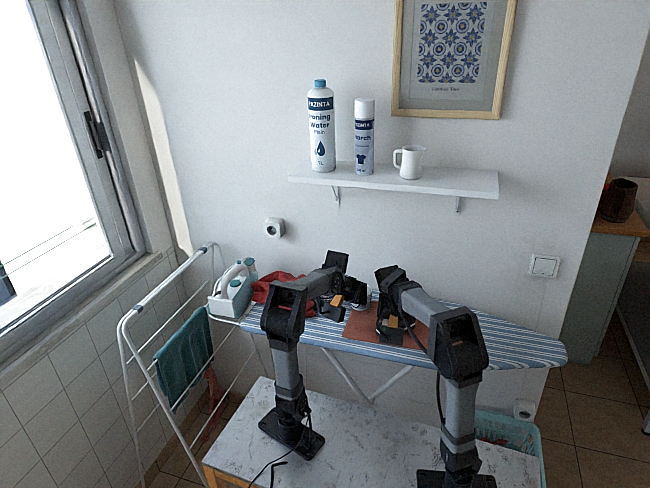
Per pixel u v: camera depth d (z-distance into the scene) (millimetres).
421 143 1293
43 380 1310
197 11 1316
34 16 1192
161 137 1585
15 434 1244
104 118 1449
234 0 1265
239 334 1977
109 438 1607
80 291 1448
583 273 2116
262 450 1139
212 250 1720
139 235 1676
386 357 1283
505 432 1684
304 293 995
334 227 1534
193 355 1564
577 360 2361
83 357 1445
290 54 1289
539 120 1163
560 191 1233
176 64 1424
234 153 1518
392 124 1293
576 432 2006
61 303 1383
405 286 1068
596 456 1899
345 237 1540
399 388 1817
